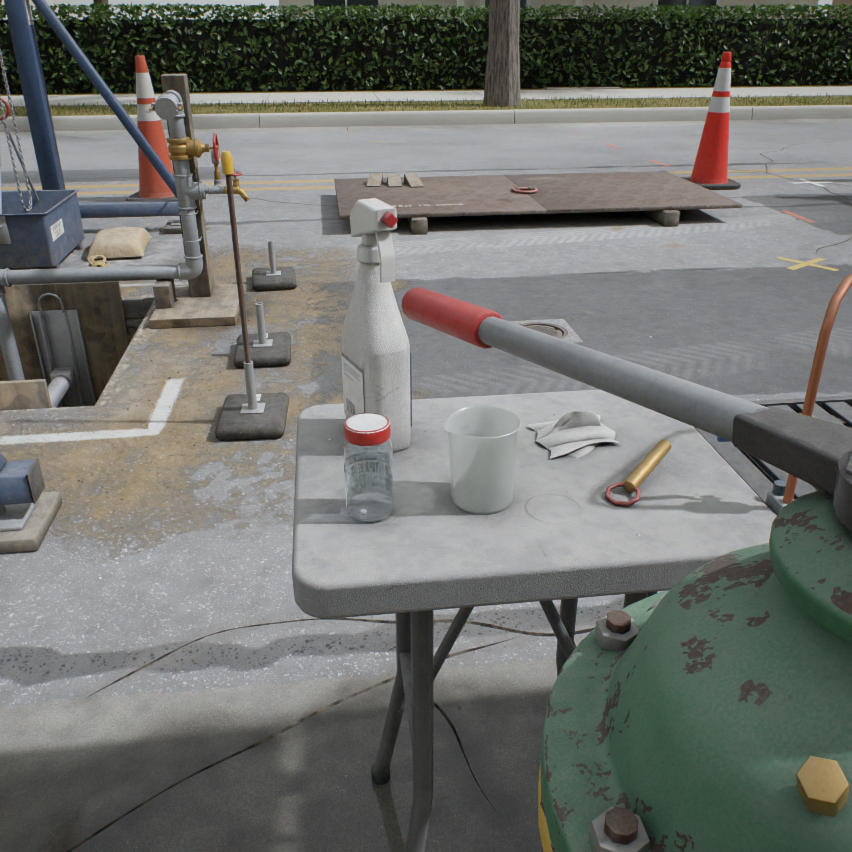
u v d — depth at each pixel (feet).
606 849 1.075
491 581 2.517
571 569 2.540
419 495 2.907
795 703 1.017
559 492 2.925
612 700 1.291
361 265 2.984
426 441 3.280
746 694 1.055
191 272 11.259
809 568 1.037
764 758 0.995
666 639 1.203
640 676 1.213
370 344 2.986
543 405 3.584
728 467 3.086
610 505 2.846
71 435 8.096
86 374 12.318
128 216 15.678
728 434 1.316
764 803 0.975
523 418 3.468
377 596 2.487
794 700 1.020
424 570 2.511
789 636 1.077
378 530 2.708
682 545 2.629
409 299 2.370
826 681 1.015
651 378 1.485
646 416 3.484
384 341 2.989
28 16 14.082
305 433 3.344
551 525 2.734
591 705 1.333
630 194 17.269
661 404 1.449
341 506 2.842
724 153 19.642
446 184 18.342
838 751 0.966
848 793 0.907
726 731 1.038
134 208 15.626
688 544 2.634
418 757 3.174
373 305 2.982
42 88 14.595
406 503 2.859
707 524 2.738
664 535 2.680
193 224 11.024
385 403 3.079
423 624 2.883
